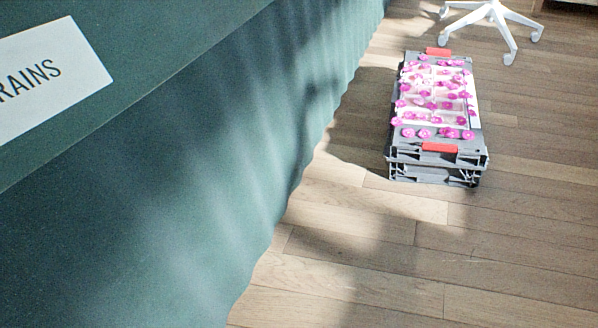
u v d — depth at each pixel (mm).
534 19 2333
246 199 707
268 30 710
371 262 872
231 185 653
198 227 576
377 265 867
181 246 547
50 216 356
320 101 1121
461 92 1199
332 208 987
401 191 1062
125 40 378
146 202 465
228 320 743
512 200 1075
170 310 540
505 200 1072
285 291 798
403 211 1003
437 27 2068
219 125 584
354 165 1127
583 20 2409
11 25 288
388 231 946
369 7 1653
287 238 901
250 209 729
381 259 880
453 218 1001
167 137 477
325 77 1112
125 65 381
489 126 1359
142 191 457
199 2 477
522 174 1170
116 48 369
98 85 356
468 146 1006
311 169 1095
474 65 1740
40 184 342
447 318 784
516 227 997
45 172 343
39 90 310
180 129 501
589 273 906
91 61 347
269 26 714
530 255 930
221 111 584
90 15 341
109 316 438
